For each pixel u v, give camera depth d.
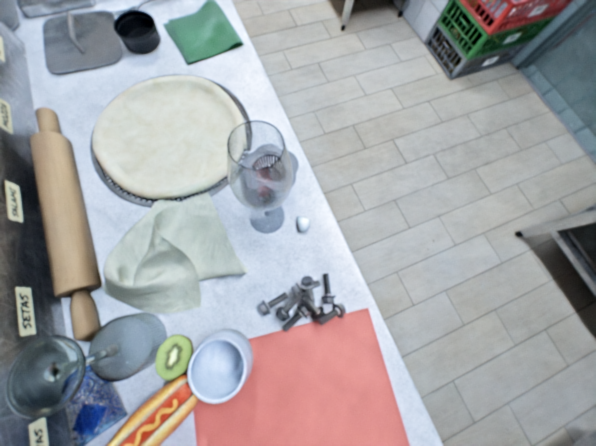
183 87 0.506
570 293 1.339
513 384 1.188
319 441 0.346
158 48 0.544
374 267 1.316
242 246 0.425
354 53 1.769
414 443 0.355
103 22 0.546
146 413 0.309
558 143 1.639
